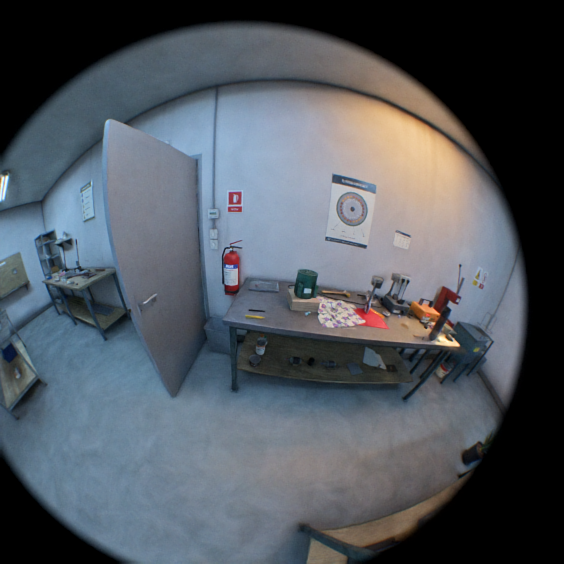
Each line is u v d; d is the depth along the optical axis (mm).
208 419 1159
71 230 1782
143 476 640
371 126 569
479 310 810
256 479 738
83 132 622
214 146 985
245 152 995
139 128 898
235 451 931
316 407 1238
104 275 1706
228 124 864
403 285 1191
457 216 591
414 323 907
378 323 924
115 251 619
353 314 1015
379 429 910
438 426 636
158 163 703
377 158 725
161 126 897
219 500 589
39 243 1784
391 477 489
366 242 1133
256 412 1234
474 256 633
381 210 952
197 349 1805
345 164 857
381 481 501
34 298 2006
